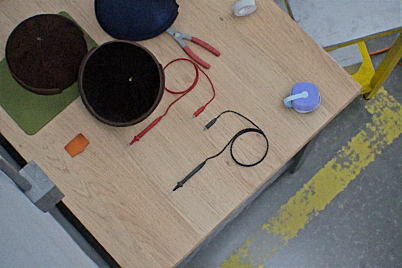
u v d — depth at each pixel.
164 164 1.796
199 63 1.849
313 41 1.873
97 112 1.773
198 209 1.769
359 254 2.599
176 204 1.772
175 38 1.864
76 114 1.826
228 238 2.612
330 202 2.643
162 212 1.767
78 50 1.800
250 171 1.792
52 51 1.759
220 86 1.844
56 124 1.820
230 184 1.784
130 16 1.805
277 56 1.863
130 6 1.797
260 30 1.880
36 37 1.759
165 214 1.766
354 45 2.521
